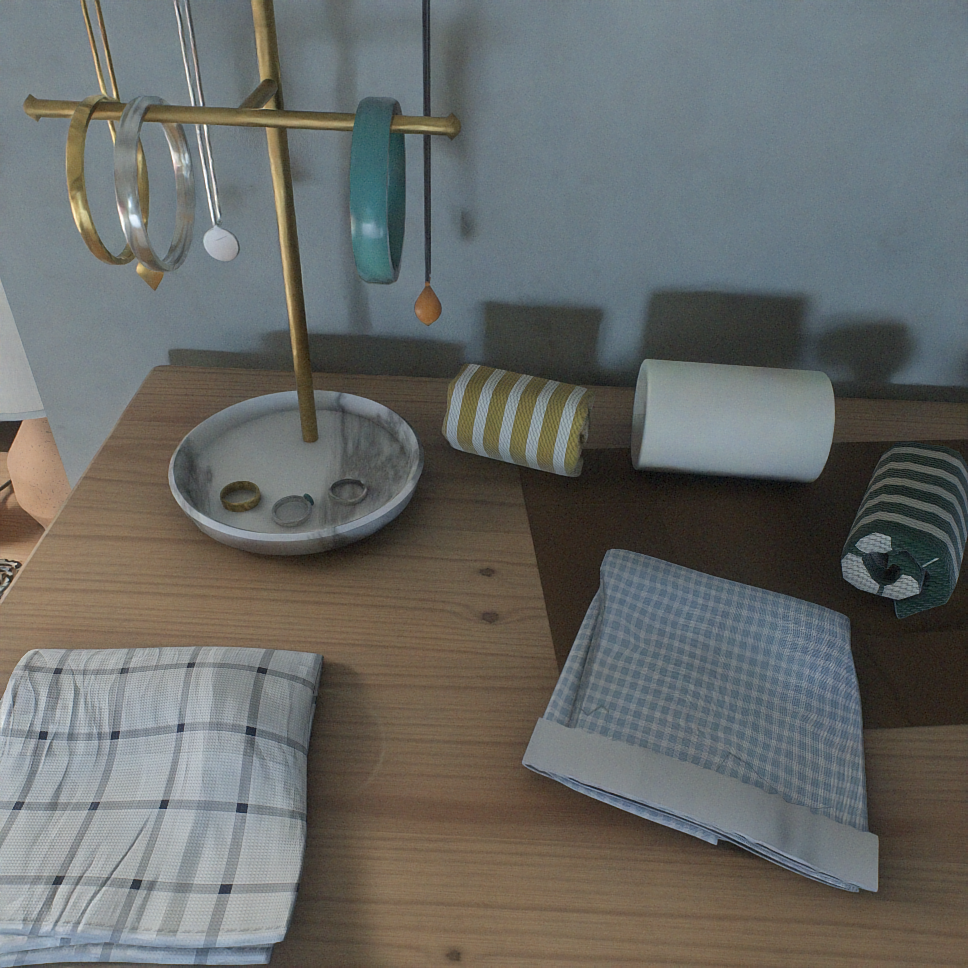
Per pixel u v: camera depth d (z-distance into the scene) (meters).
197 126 0.398
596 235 0.548
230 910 0.299
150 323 0.599
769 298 0.570
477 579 0.439
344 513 0.461
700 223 0.540
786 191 0.526
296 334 0.465
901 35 0.471
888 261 0.551
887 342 0.586
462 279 0.570
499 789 0.347
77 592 0.424
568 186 0.529
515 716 0.375
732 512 0.487
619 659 0.384
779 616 0.401
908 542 0.398
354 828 0.332
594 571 0.446
